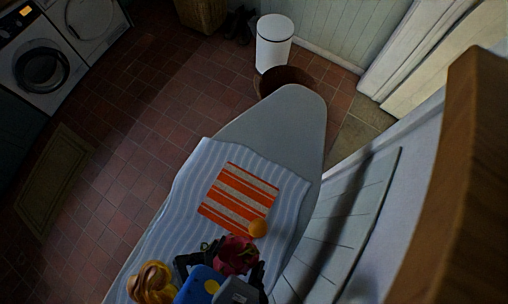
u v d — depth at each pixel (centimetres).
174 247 55.0
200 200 58.8
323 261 58.9
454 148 7.8
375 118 164.7
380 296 29.5
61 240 134.7
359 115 165.3
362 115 165.4
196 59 181.0
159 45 186.9
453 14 79.8
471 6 73.6
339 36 156.1
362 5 123.2
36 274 124.8
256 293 20.1
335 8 137.0
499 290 5.1
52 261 129.1
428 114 42.1
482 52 8.4
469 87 8.0
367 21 131.4
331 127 162.1
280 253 54.6
